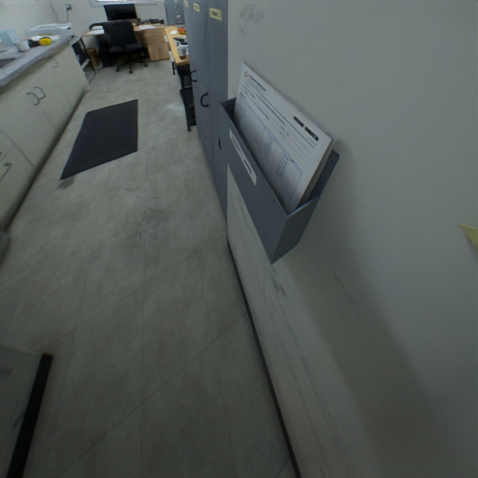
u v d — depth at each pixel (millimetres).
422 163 127
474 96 100
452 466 143
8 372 567
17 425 564
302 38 213
